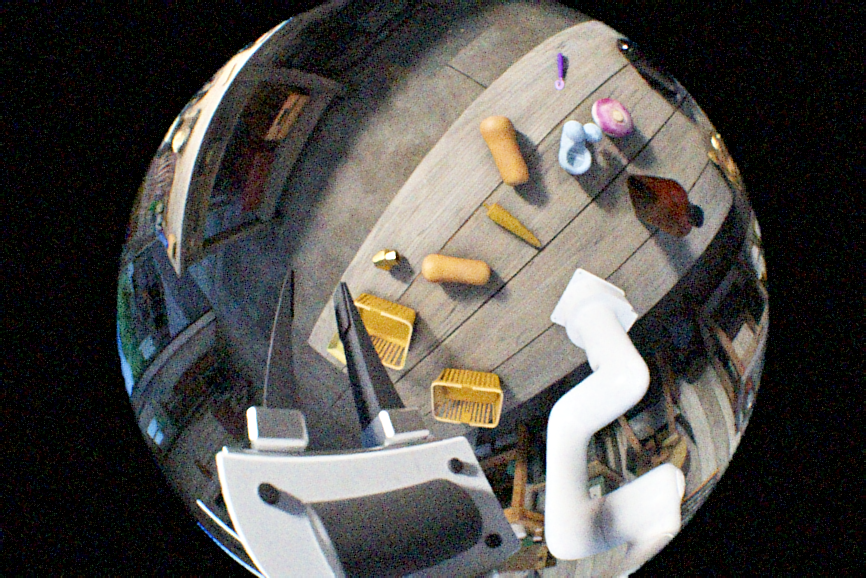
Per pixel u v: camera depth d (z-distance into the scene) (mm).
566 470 262
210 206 1297
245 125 1021
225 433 2800
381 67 962
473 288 562
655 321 1289
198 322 2046
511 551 58
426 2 629
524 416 1872
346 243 1516
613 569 57
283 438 58
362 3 473
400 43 862
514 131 367
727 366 902
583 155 348
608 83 284
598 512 165
